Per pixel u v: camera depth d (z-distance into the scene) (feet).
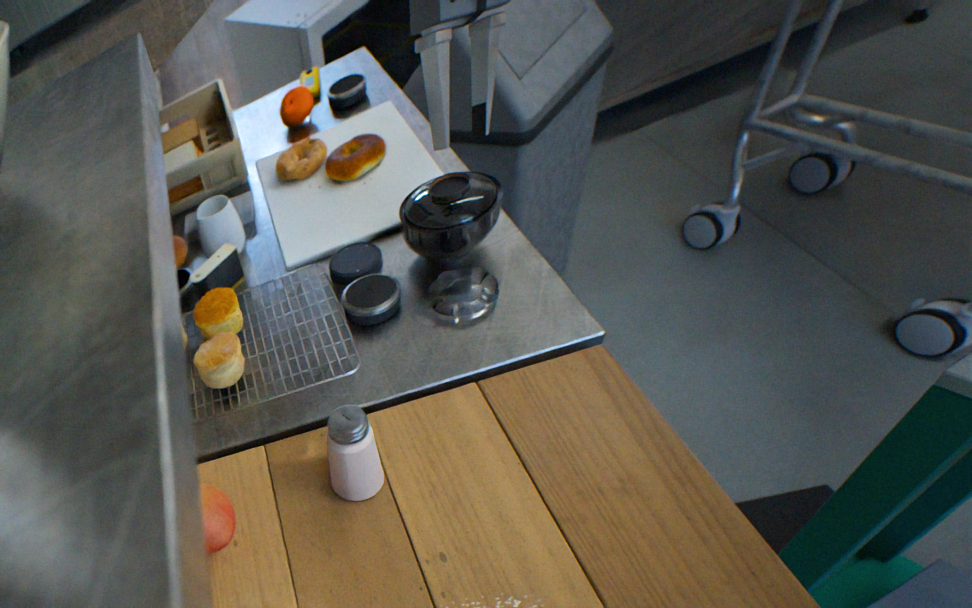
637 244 5.489
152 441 0.484
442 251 2.342
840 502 1.856
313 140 3.250
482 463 1.897
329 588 1.882
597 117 6.687
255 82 6.066
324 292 2.617
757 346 4.498
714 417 4.344
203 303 2.703
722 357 4.565
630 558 1.565
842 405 4.032
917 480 1.636
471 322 2.238
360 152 2.983
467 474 1.898
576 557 1.630
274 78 5.720
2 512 0.516
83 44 2.201
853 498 1.814
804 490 3.845
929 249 4.358
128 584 0.412
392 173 2.929
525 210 4.522
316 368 2.452
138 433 0.497
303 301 2.729
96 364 0.583
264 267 3.011
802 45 5.984
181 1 2.102
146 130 0.884
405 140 3.042
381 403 2.229
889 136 5.007
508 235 2.408
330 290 2.691
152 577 0.406
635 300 5.169
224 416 2.527
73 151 0.962
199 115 4.173
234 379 2.507
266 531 2.106
